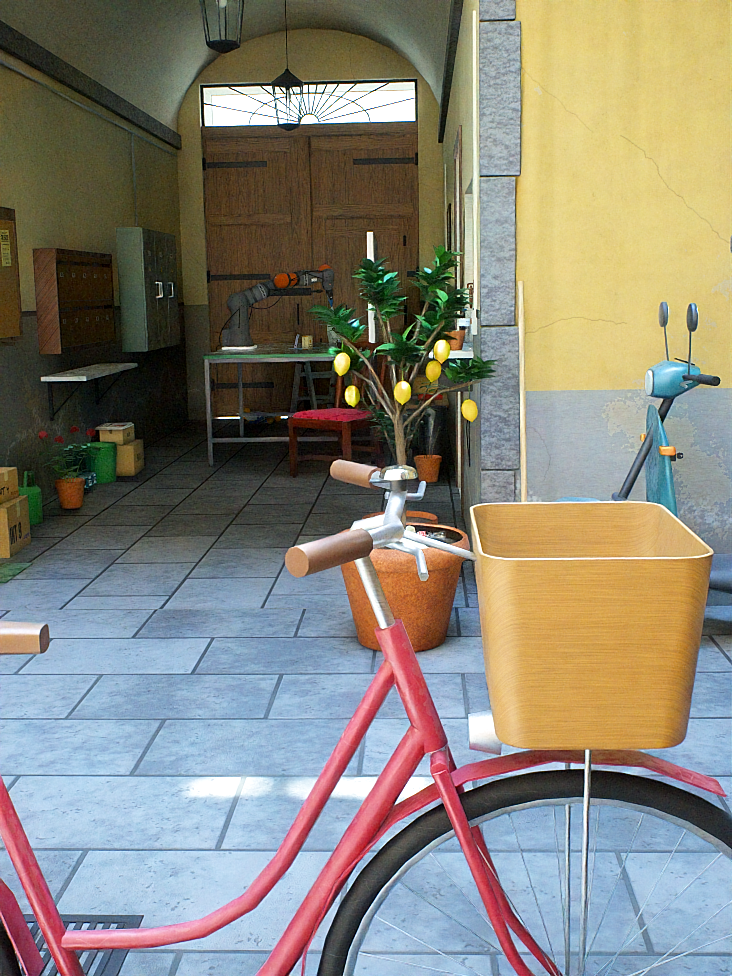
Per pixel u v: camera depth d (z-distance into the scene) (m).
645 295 4.604
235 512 7.040
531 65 4.477
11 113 7.017
